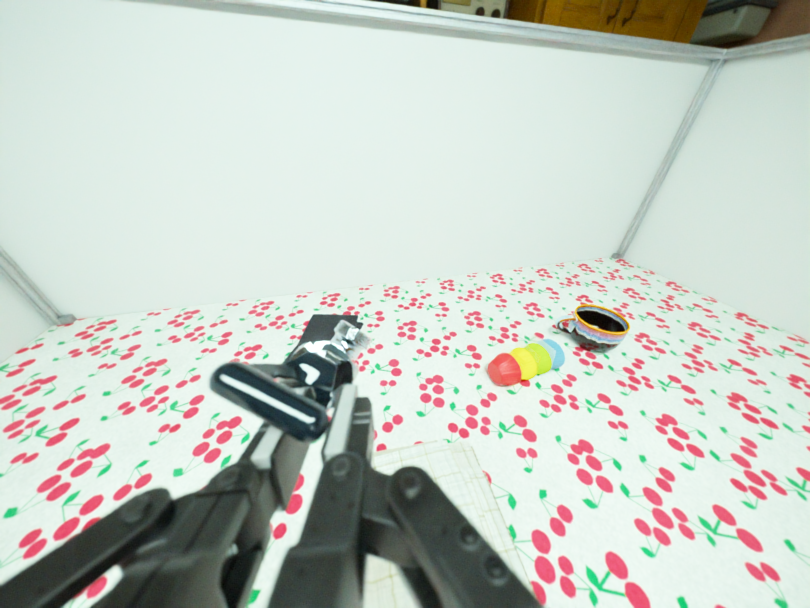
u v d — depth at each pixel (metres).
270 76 0.500
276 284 0.728
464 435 0.418
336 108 0.553
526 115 0.660
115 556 0.055
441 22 0.508
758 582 0.287
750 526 0.328
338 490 0.064
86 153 0.491
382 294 0.765
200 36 0.451
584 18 0.926
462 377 0.516
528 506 0.341
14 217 0.513
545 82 0.631
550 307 0.726
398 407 0.458
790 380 0.526
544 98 0.649
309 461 0.381
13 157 0.470
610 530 0.322
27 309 0.577
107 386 0.482
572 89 0.655
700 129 0.763
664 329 0.655
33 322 0.584
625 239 0.984
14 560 0.290
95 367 0.518
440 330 0.634
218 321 0.646
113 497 0.340
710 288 0.787
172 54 0.453
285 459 0.083
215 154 0.541
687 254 0.829
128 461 0.376
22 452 0.384
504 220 0.809
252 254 0.668
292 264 0.709
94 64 0.437
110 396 0.464
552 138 0.709
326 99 0.540
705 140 0.756
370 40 0.510
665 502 0.348
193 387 0.484
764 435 0.428
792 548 0.311
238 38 0.463
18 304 0.562
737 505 0.347
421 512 0.059
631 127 0.753
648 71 0.680
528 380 0.513
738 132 0.694
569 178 0.790
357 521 0.058
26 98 0.438
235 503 0.062
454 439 0.413
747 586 0.284
